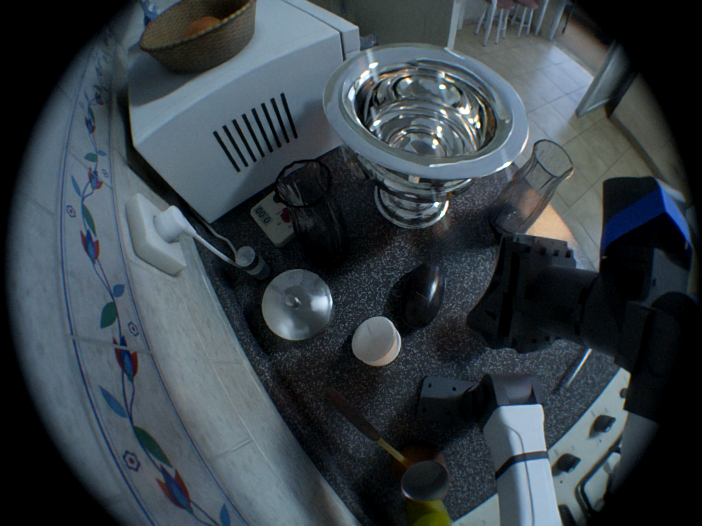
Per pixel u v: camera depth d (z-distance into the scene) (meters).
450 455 0.418
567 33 2.189
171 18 0.354
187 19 0.378
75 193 0.193
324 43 0.356
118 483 0.097
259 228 0.560
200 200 0.488
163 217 0.310
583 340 0.172
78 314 0.146
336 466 0.418
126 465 0.113
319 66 0.391
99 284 0.188
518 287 0.226
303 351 0.488
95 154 0.254
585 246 1.418
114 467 0.103
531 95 1.790
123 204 0.292
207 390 0.271
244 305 0.518
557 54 2.003
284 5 0.400
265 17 0.388
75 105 0.220
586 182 1.542
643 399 0.092
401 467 0.384
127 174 0.336
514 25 2.163
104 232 0.227
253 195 0.584
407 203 0.514
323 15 0.375
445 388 0.445
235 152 0.449
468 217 0.540
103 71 0.337
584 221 1.463
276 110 0.424
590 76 1.909
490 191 0.554
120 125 0.365
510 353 0.462
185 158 0.395
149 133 0.318
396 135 0.484
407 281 0.480
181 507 0.127
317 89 0.431
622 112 1.498
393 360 0.475
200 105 0.336
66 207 0.173
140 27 0.479
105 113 0.313
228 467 0.211
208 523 0.135
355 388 0.465
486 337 0.272
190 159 0.402
